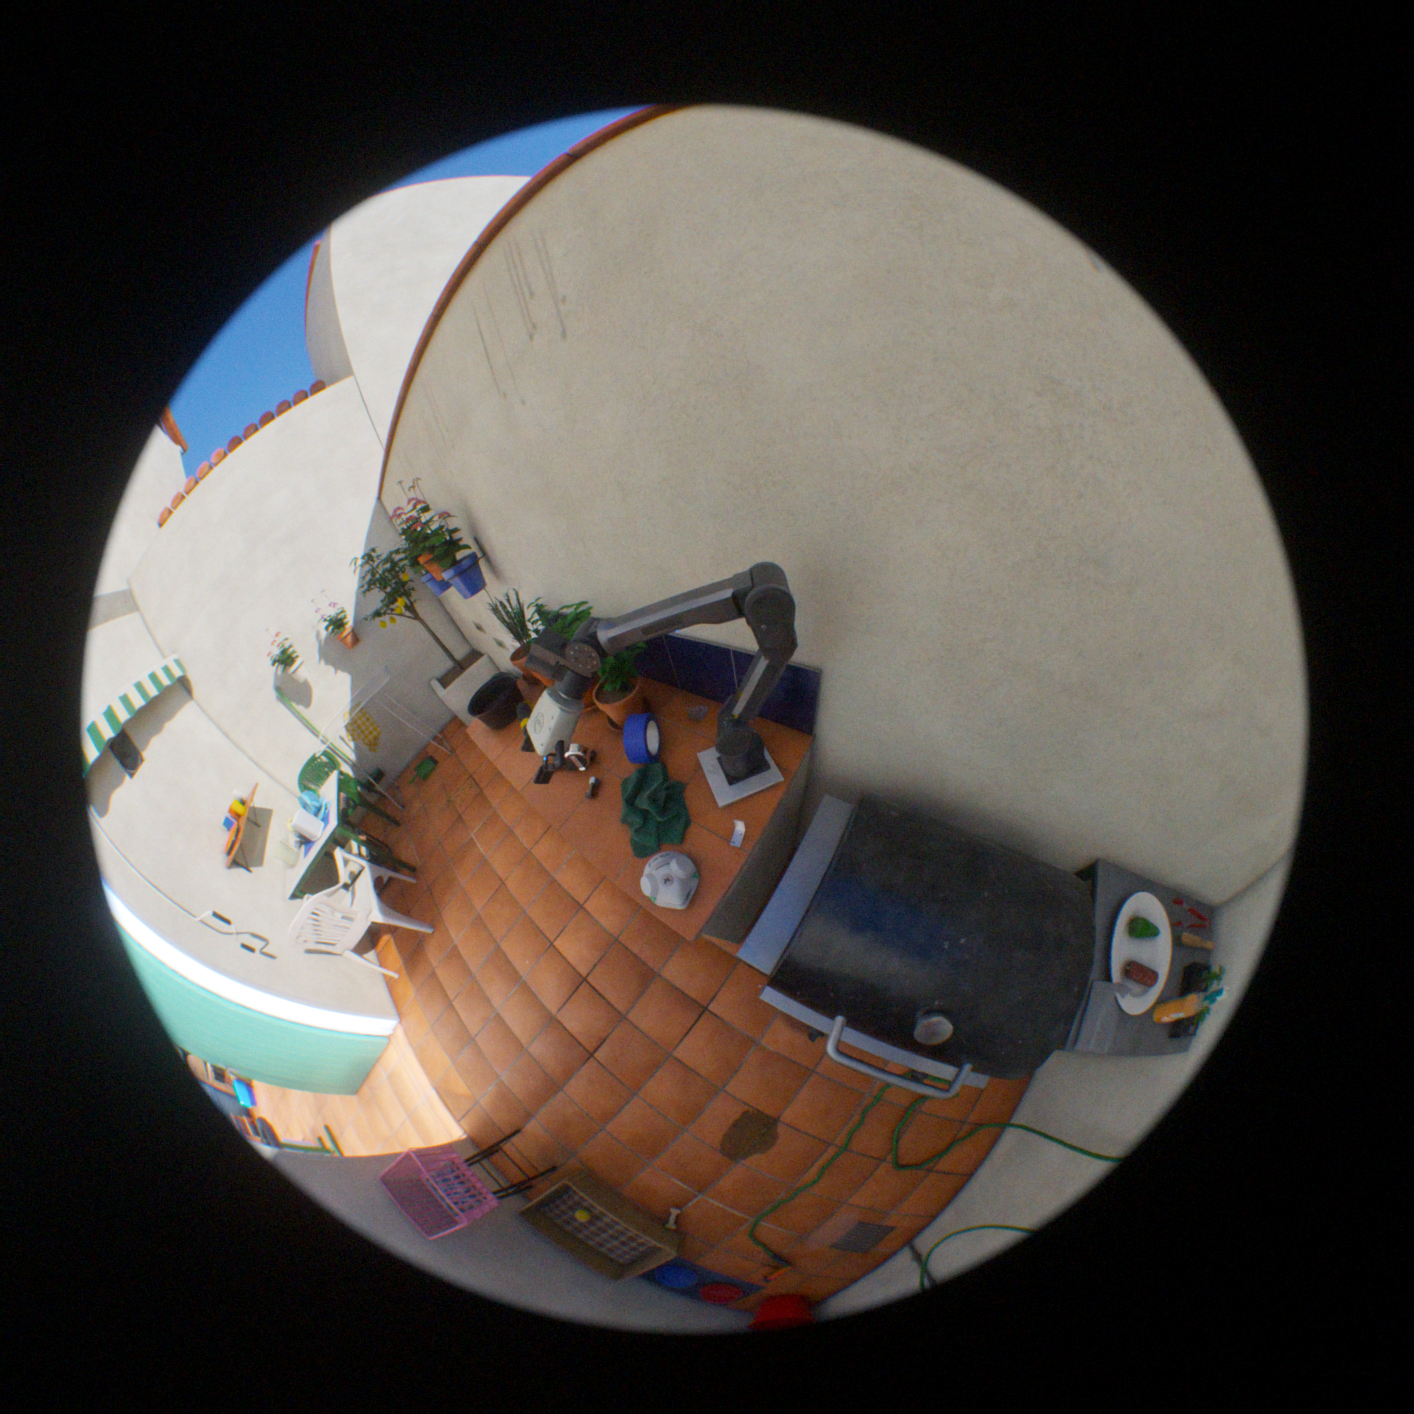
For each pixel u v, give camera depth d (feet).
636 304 0.711
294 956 1.847
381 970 3.257
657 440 1.313
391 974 3.422
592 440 1.479
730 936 2.760
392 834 6.060
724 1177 1.396
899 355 0.530
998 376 0.377
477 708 3.259
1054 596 0.746
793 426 0.962
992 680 1.180
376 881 4.675
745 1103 2.175
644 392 1.111
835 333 0.575
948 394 0.543
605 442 1.455
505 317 0.847
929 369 0.512
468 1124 1.733
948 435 0.655
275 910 2.067
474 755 7.360
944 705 1.467
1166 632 0.374
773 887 4.094
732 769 2.120
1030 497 0.599
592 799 2.370
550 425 1.500
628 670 2.527
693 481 1.416
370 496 4.531
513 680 3.382
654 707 2.912
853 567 1.299
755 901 3.166
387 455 2.902
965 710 1.391
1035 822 1.431
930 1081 1.727
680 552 1.841
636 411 1.217
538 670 1.576
